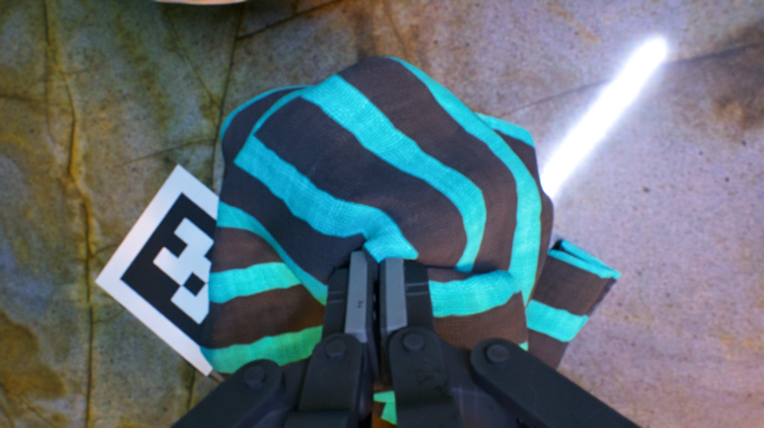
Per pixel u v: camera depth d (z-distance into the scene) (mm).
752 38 208
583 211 220
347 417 95
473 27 222
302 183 159
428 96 170
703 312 216
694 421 219
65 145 250
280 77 234
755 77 209
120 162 247
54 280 255
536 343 219
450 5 223
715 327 216
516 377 104
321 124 160
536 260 193
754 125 210
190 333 246
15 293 258
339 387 107
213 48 238
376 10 227
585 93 217
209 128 240
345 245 158
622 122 216
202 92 240
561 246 214
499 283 170
